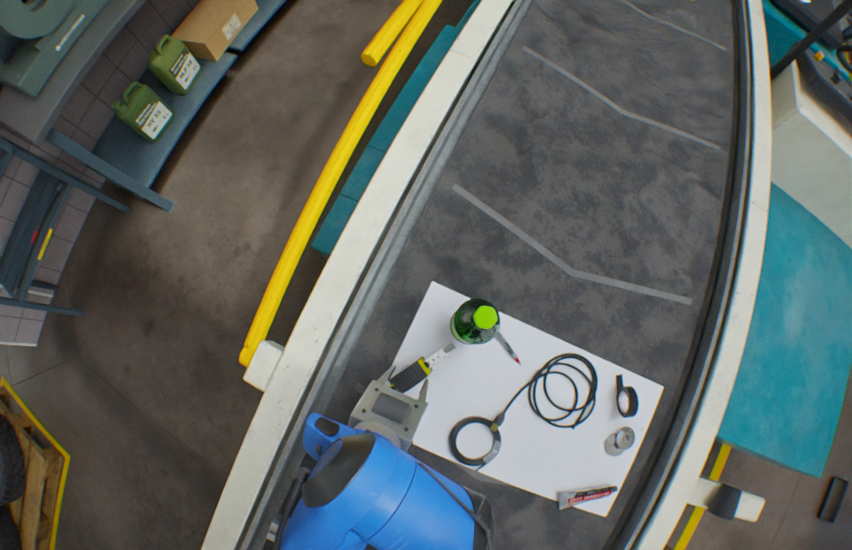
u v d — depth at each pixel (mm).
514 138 723
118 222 1712
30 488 1293
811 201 913
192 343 1594
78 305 1631
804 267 919
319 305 616
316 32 1903
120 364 1574
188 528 1427
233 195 1721
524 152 717
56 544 1358
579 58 763
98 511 1421
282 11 1949
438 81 691
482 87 771
